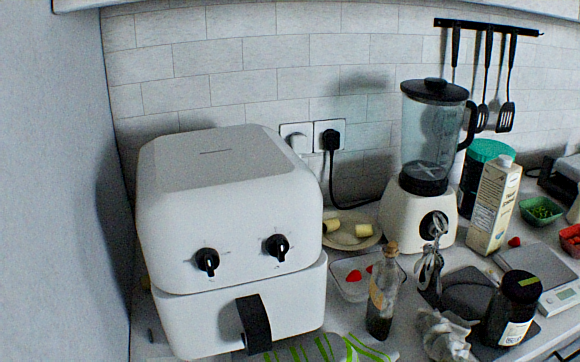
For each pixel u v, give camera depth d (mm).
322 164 995
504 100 1077
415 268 784
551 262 761
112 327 544
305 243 547
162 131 842
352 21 851
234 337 580
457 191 1116
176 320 527
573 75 1126
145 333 646
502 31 965
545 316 642
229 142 634
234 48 808
